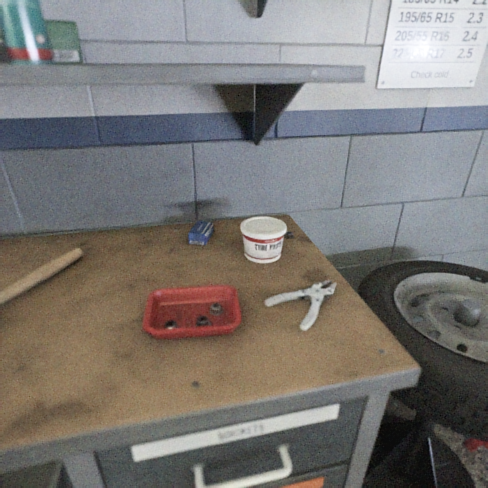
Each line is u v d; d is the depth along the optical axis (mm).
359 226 1116
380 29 853
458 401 677
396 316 840
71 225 909
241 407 465
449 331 824
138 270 750
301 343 559
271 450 573
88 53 744
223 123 874
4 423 434
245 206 994
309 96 890
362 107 934
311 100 896
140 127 835
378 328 590
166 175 903
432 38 884
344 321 606
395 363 522
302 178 993
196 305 638
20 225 879
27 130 786
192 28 765
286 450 569
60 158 828
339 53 858
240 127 888
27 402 460
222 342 560
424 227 1178
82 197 881
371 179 1045
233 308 603
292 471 619
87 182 867
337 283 709
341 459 637
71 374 501
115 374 501
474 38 908
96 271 745
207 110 851
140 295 670
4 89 741
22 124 778
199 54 791
